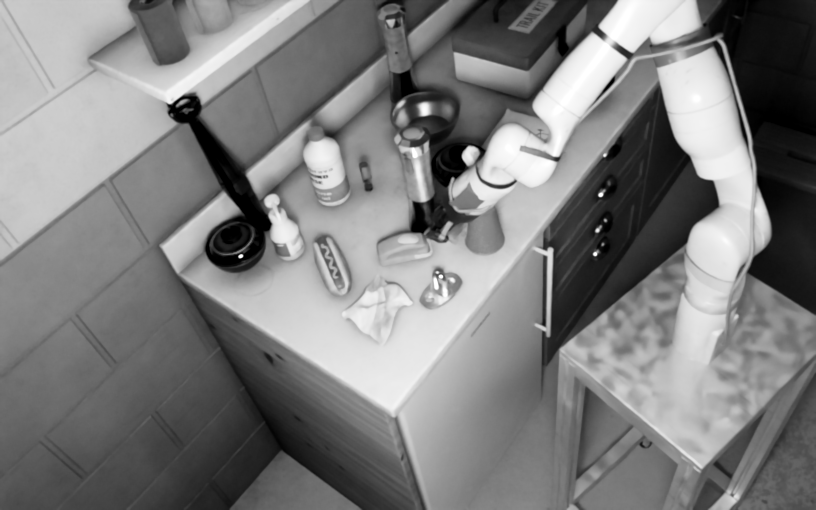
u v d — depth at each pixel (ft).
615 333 4.420
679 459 3.963
